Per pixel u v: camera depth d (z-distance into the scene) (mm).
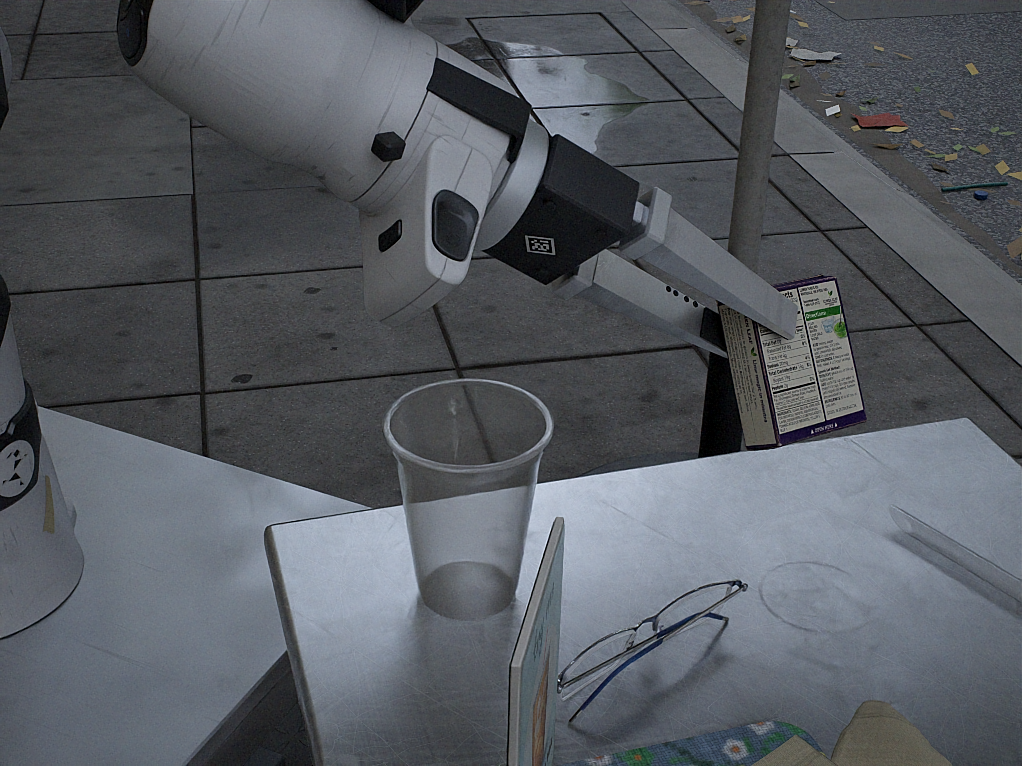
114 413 1993
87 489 1012
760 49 1304
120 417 1984
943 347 2220
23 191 2712
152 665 848
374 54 595
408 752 687
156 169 2829
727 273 692
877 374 2136
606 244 665
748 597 799
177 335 2204
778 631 773
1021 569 827
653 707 718
